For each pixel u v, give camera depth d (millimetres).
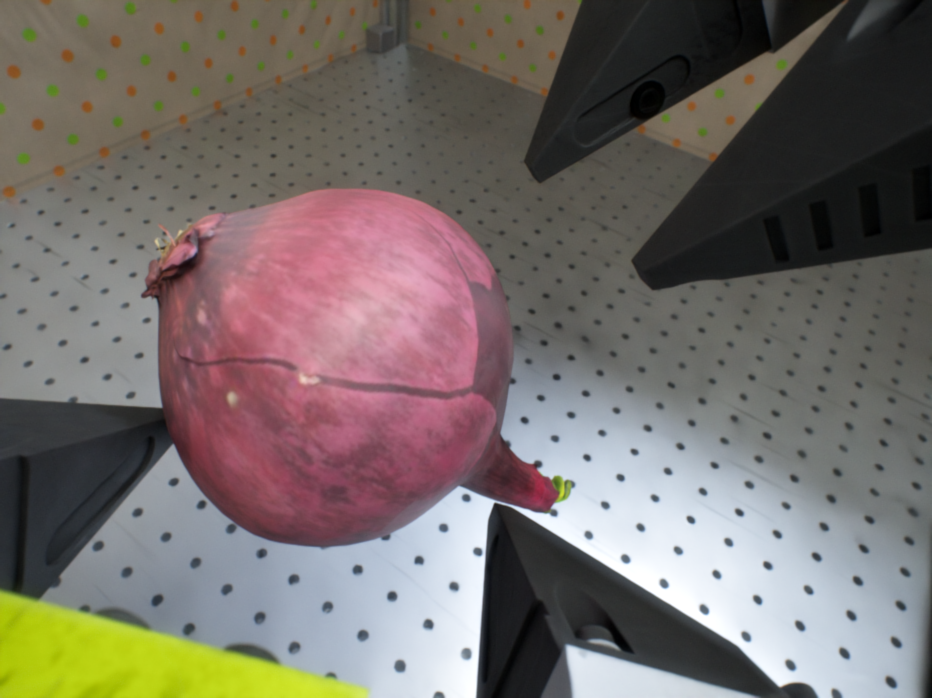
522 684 78
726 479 408
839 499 406
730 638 336
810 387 474
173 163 592
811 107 84
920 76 73
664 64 131
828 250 88
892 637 347
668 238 96
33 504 81
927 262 610
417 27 827
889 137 74
